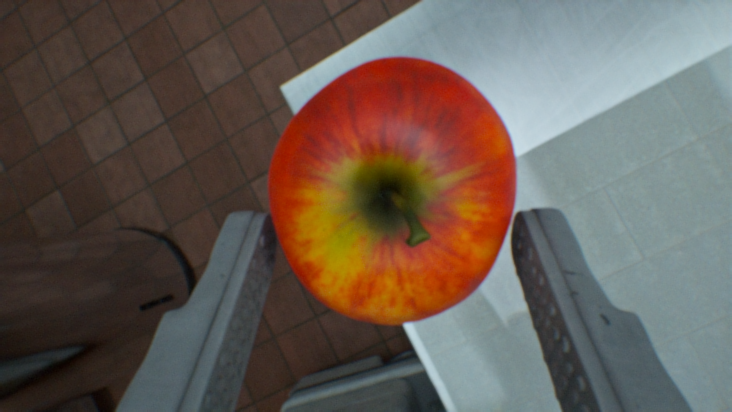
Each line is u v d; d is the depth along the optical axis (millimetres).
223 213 1415
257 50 1385
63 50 1507
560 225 106
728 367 366
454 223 92
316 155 95
